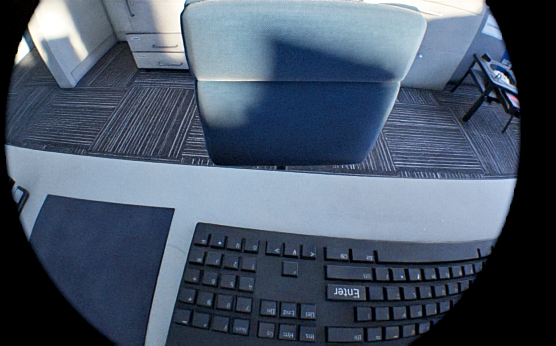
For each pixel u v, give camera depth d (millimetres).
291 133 452
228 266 221
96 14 1832
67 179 299
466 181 308
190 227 264
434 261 220
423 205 285
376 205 286
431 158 1266
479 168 1214
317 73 362
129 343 177
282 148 483
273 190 299
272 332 183
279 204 286
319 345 179
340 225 269
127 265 229
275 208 283
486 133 1412
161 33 1496
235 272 222
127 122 1418
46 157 323
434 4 1226
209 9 306
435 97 1658
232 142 469
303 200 290
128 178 306
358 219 274
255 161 516
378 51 334
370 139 483
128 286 215
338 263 229
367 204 287
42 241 233
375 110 421
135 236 251
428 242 240
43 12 1260
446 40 1386
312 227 267
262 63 346
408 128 1426
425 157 1270
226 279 212
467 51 1528
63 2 1435
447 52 1450
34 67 1915
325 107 411
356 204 287
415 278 210
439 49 1443
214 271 222
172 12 1374
